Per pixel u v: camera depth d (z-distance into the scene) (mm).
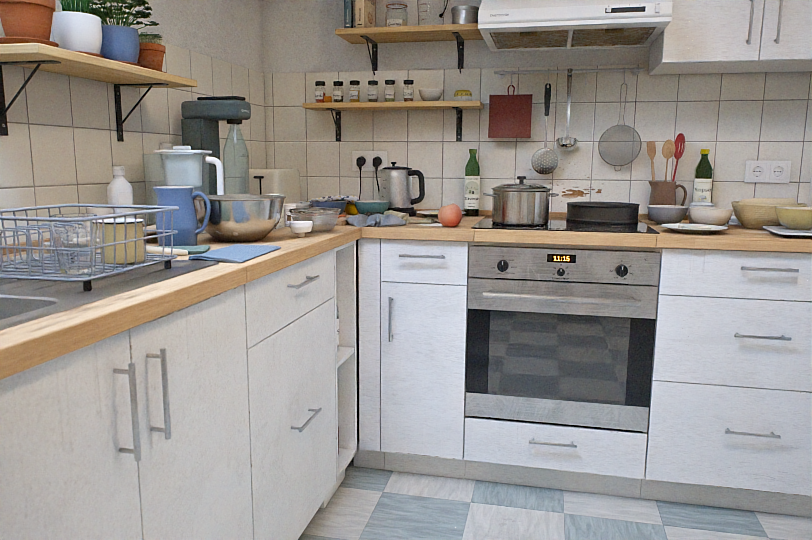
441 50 2640
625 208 2301
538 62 2566
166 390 1067
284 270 1613
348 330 2243
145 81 1787
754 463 2056
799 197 2437
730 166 2471
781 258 1942
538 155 2550
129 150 1937
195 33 2274
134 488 1050
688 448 2093
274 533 1623
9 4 1359
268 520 1583
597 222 2309
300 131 2820
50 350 830
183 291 1129
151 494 1097
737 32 2116
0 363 754
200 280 1189
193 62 2258
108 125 1840
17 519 815
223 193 1950
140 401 1056
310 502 1873
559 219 2479
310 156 2828
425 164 2724
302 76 2778
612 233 2035
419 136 2711
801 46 2083
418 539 1967
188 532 1220
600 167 2574
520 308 2138
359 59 2719
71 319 892
